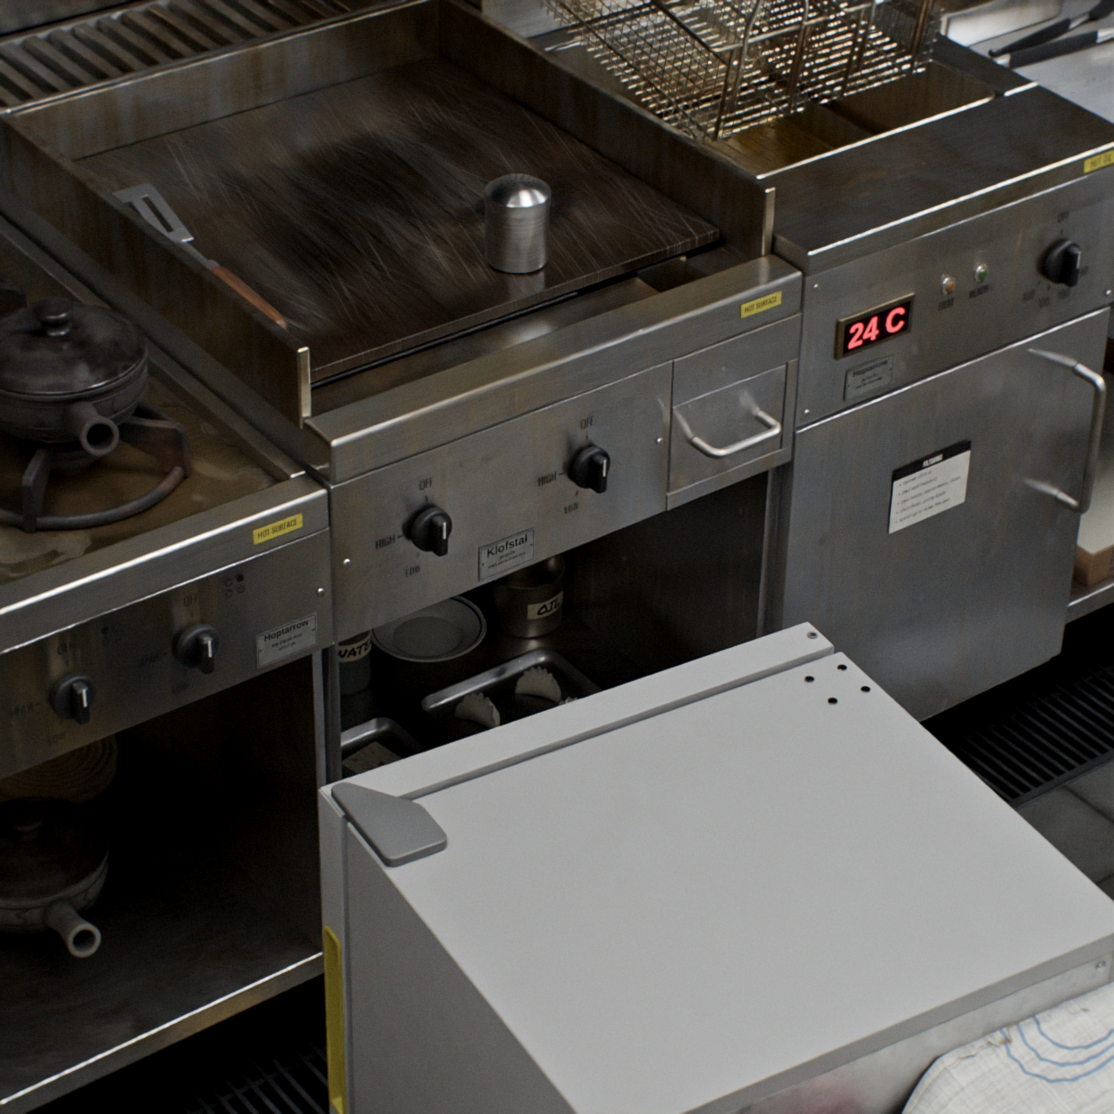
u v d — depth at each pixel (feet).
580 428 9.795
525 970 7.151
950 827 7.631
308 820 10.091
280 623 9.376
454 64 11.421
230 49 10.915
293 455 9.390
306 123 10.972
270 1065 10.882
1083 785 12.285
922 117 11.550
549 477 9.815
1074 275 10.878
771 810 7.674
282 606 9.345
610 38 11.542
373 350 9.620
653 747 7.884
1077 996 7.368
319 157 10.744
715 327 9.962
